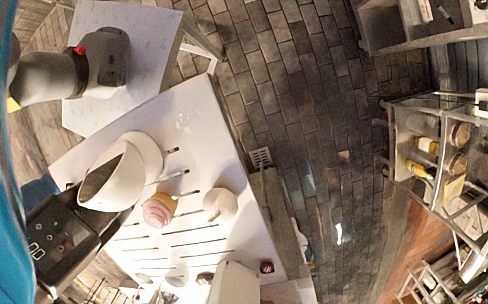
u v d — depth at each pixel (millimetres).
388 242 1516
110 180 161
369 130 1078
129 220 329
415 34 460
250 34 893
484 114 304
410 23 446
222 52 936
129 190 188
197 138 256
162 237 342
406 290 2119
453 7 370
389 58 879
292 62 946
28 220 129
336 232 1432
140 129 252
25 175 1376
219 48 927
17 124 1105
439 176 592
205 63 962
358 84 970
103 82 345
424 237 1526
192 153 265
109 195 165
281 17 847
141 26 348
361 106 1021
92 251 192
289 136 1118
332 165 1185
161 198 274
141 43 366
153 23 347
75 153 273
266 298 433
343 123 1072
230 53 938
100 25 337
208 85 227
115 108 431
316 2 796
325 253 1548
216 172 276
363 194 1277
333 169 1196
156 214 252
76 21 322
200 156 267
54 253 137
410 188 1252
